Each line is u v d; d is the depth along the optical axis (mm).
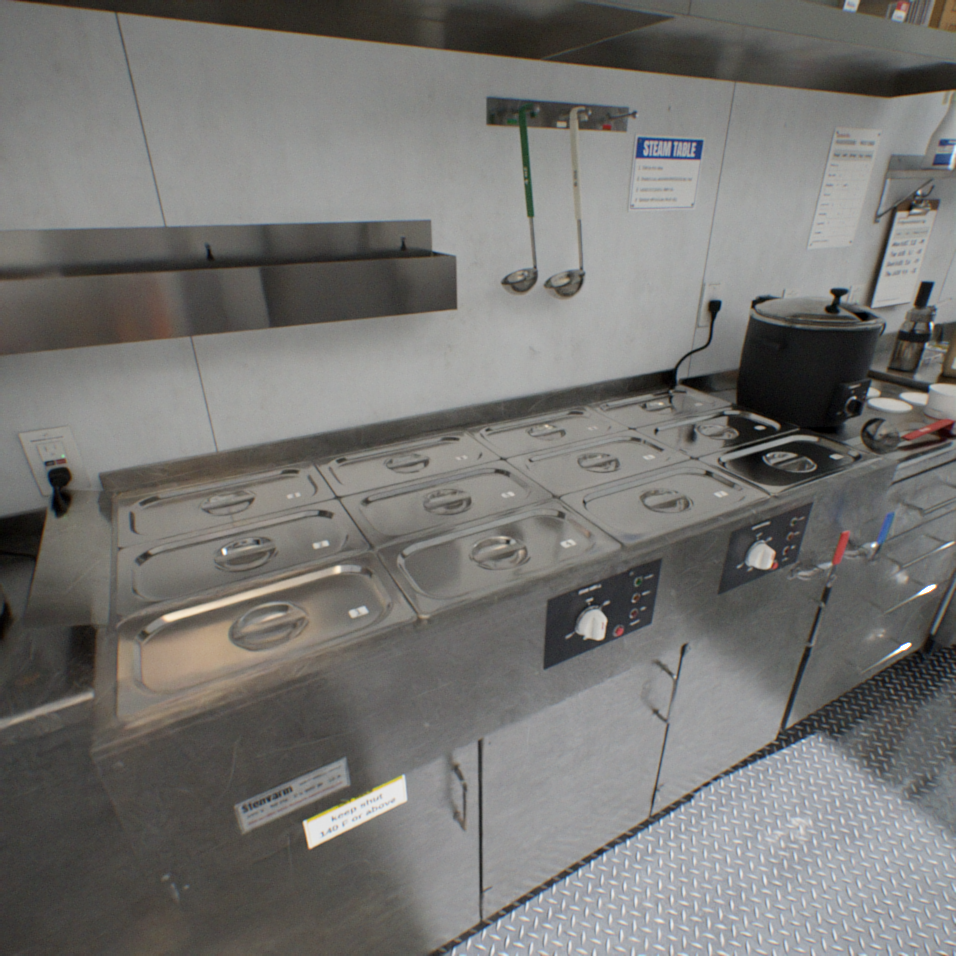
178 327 889
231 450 1090
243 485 1052
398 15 955
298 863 845
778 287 1672
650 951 1212
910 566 1542
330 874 890
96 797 785
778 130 1442
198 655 671
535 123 1137
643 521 939
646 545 874
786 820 1462
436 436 1238
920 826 1449
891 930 1248
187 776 622
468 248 1174
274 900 851
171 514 959
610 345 1455
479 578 802
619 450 1191
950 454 1346
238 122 911
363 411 1204
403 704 738
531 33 1067
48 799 753
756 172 1462
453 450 1191
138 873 870
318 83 942
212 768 634
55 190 840
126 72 827
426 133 1050
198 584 791
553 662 855
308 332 1088
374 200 1053
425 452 1182
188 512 965
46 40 777
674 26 1022
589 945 1222
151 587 785
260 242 990
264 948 883
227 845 689
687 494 1021
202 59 861
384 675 703
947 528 1559
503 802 1043
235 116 906
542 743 1029
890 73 1461
